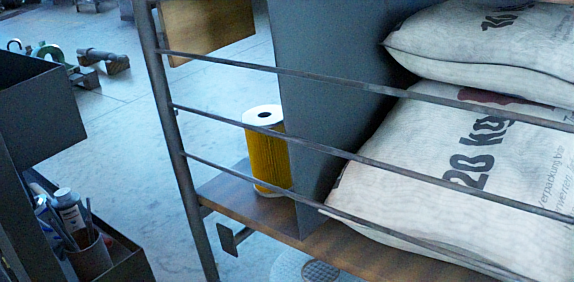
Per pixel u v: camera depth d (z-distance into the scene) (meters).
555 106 0.567
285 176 0.811
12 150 0.832
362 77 0.732
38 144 0.872
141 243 1.866
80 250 1.107
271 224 0.754
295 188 0.663
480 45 0.600
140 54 4.413
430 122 0.632
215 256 1.752
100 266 1.080
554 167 0.499
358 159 0.529
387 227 0.604
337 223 0.736
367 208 0.623
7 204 0.787
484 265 0.475
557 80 0.531
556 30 0.547
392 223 0.602
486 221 0.522
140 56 4.349
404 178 0.597
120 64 3.981
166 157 2.497
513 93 0.598
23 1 0.810
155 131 2.807
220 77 3.512
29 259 0.840
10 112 0.814
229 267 1.690
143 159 2.509
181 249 1.808
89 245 1.142
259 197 0.826
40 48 3.412
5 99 0.800
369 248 0.675
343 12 0.656
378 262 0.647
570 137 0.526
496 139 0.566
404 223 0.591
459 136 0.601
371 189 0.620
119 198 2.187
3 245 1.077
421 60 0.663
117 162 2.514
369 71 0.744
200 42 0.792
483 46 0.597
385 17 0.746
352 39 0.688
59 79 0.878
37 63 0.982
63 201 1.232
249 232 0.889
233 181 0.882
